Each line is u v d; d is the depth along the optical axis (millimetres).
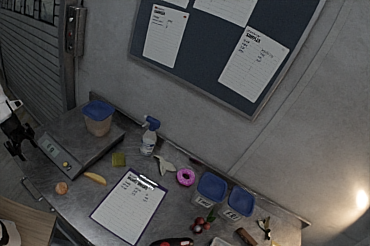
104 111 801
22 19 1016
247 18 497
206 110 775
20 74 1503
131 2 658
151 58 737
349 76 436
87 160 713
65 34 841
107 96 1029
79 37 845
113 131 897
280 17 449
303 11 404
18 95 1842
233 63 598
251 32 515
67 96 1133
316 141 603
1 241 320
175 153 972
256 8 468
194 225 707
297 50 476
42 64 1150
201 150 903
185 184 846
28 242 453
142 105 933
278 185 790
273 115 645
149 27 664
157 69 755
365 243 648
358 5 299
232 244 684
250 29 512
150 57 736
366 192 557
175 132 922
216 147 850
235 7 495
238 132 755
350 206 632
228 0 491
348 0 313
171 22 616
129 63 832
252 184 862
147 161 904
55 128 769
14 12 1039
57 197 593
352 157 544
